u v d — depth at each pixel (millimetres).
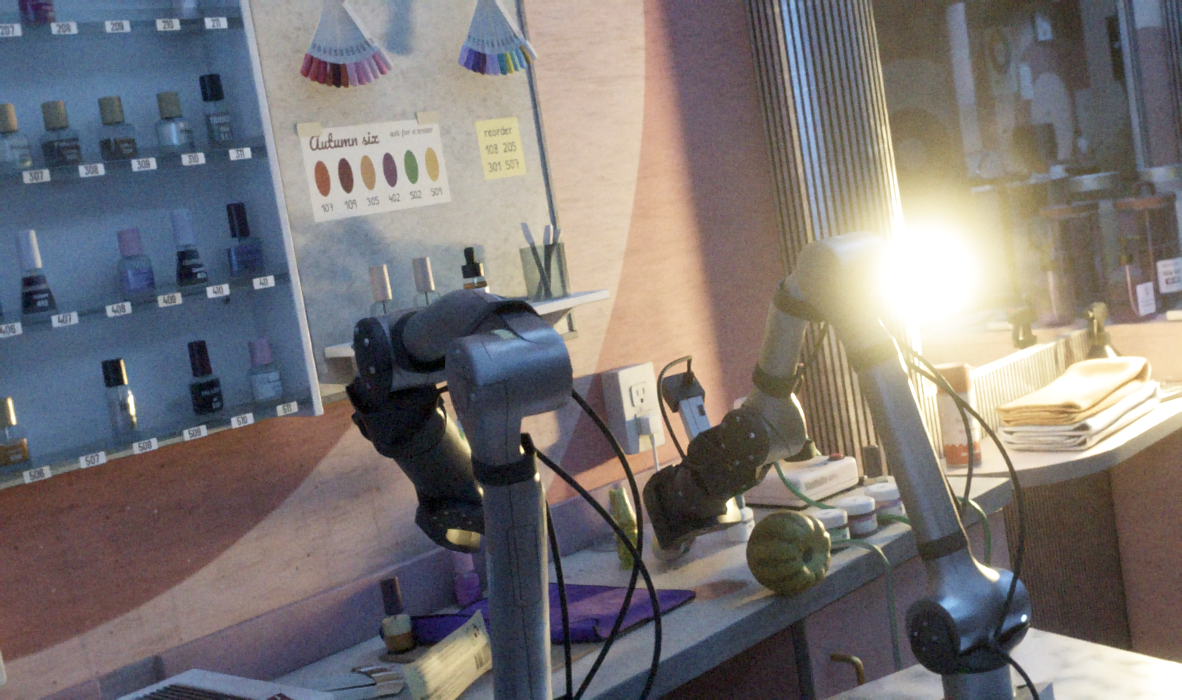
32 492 1491
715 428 1639
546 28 2054
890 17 2444
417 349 1204
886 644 1831
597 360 2096
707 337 2276
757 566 1650
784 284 1535
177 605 1602
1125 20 3095
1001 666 1416
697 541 1971
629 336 2147
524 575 1122
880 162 2386
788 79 2358
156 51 1597
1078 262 2898
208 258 1632
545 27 2052
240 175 1638
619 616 1239
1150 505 2878
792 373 1563
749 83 2383
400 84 1842
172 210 1602
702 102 2294
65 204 1514
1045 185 2813
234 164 1641
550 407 1080
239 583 1659
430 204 1868
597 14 2130
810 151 2364
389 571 1781
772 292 2401
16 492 1479
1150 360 2827
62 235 1510
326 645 1711
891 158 2402
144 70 1586
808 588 1652
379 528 1804
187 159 1528
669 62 2241
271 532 1693
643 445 2105
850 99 2356
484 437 1069
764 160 2402
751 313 2358
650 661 1518
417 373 1255
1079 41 2947
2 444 1406
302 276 1723
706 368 2270
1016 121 2742
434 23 1888
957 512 1483
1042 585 2704
